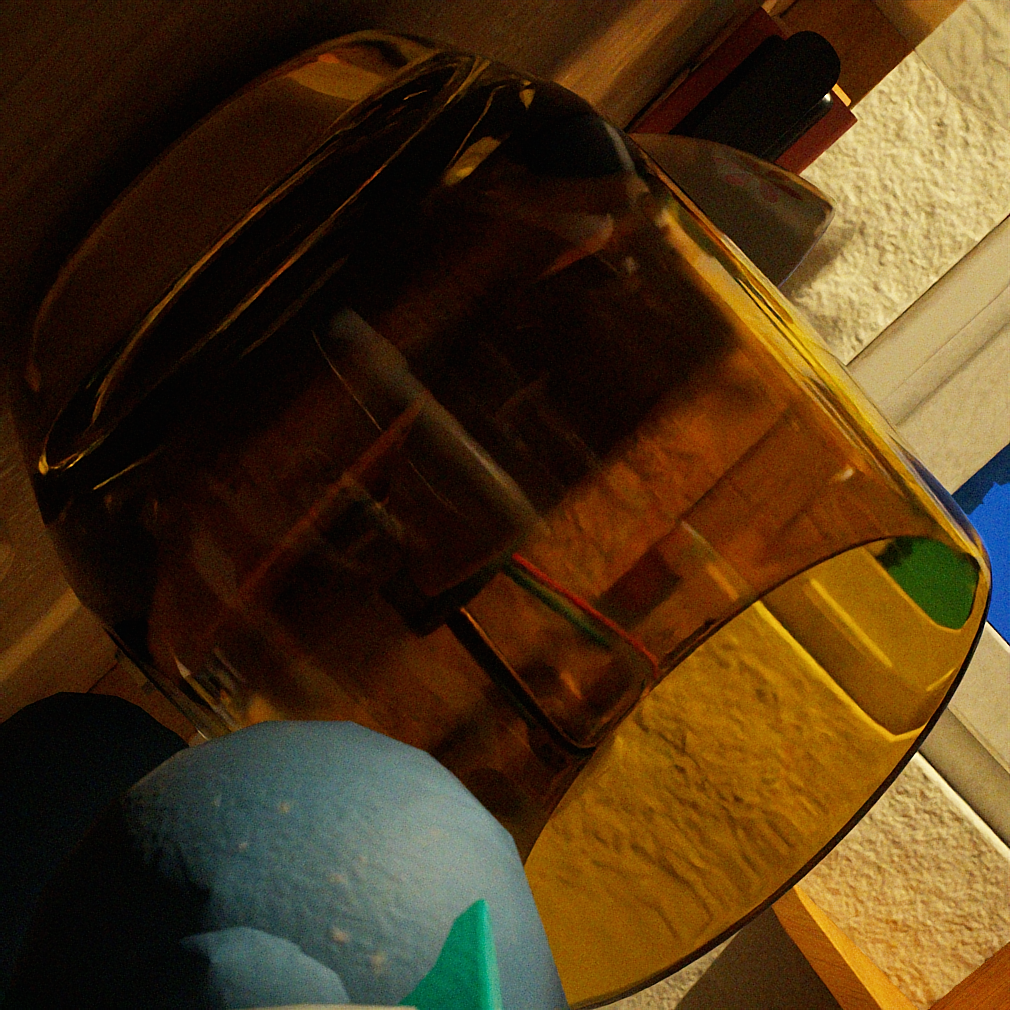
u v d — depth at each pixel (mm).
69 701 85
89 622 414
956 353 834
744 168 234
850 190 744
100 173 103
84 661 541
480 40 172
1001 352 812
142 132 103
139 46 90
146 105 99
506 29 179
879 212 746
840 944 777
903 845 813
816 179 743
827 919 809
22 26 75
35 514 197
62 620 347
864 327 758
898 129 738
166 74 97
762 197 226
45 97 85
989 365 814
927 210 746
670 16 316
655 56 364
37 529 209
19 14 73
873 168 742
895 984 830
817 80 368
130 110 98
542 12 189
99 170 103
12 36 75
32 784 78
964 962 827
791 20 702
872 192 744
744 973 828
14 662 339
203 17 94
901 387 838
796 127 459
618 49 290
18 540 204
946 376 837
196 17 93
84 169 100
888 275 752
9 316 114
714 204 221
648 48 335
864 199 745
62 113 89
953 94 735
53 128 89
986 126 738
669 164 229
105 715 84
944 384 823
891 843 813
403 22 136
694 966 828
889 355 743
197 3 91
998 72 733
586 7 215
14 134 85
